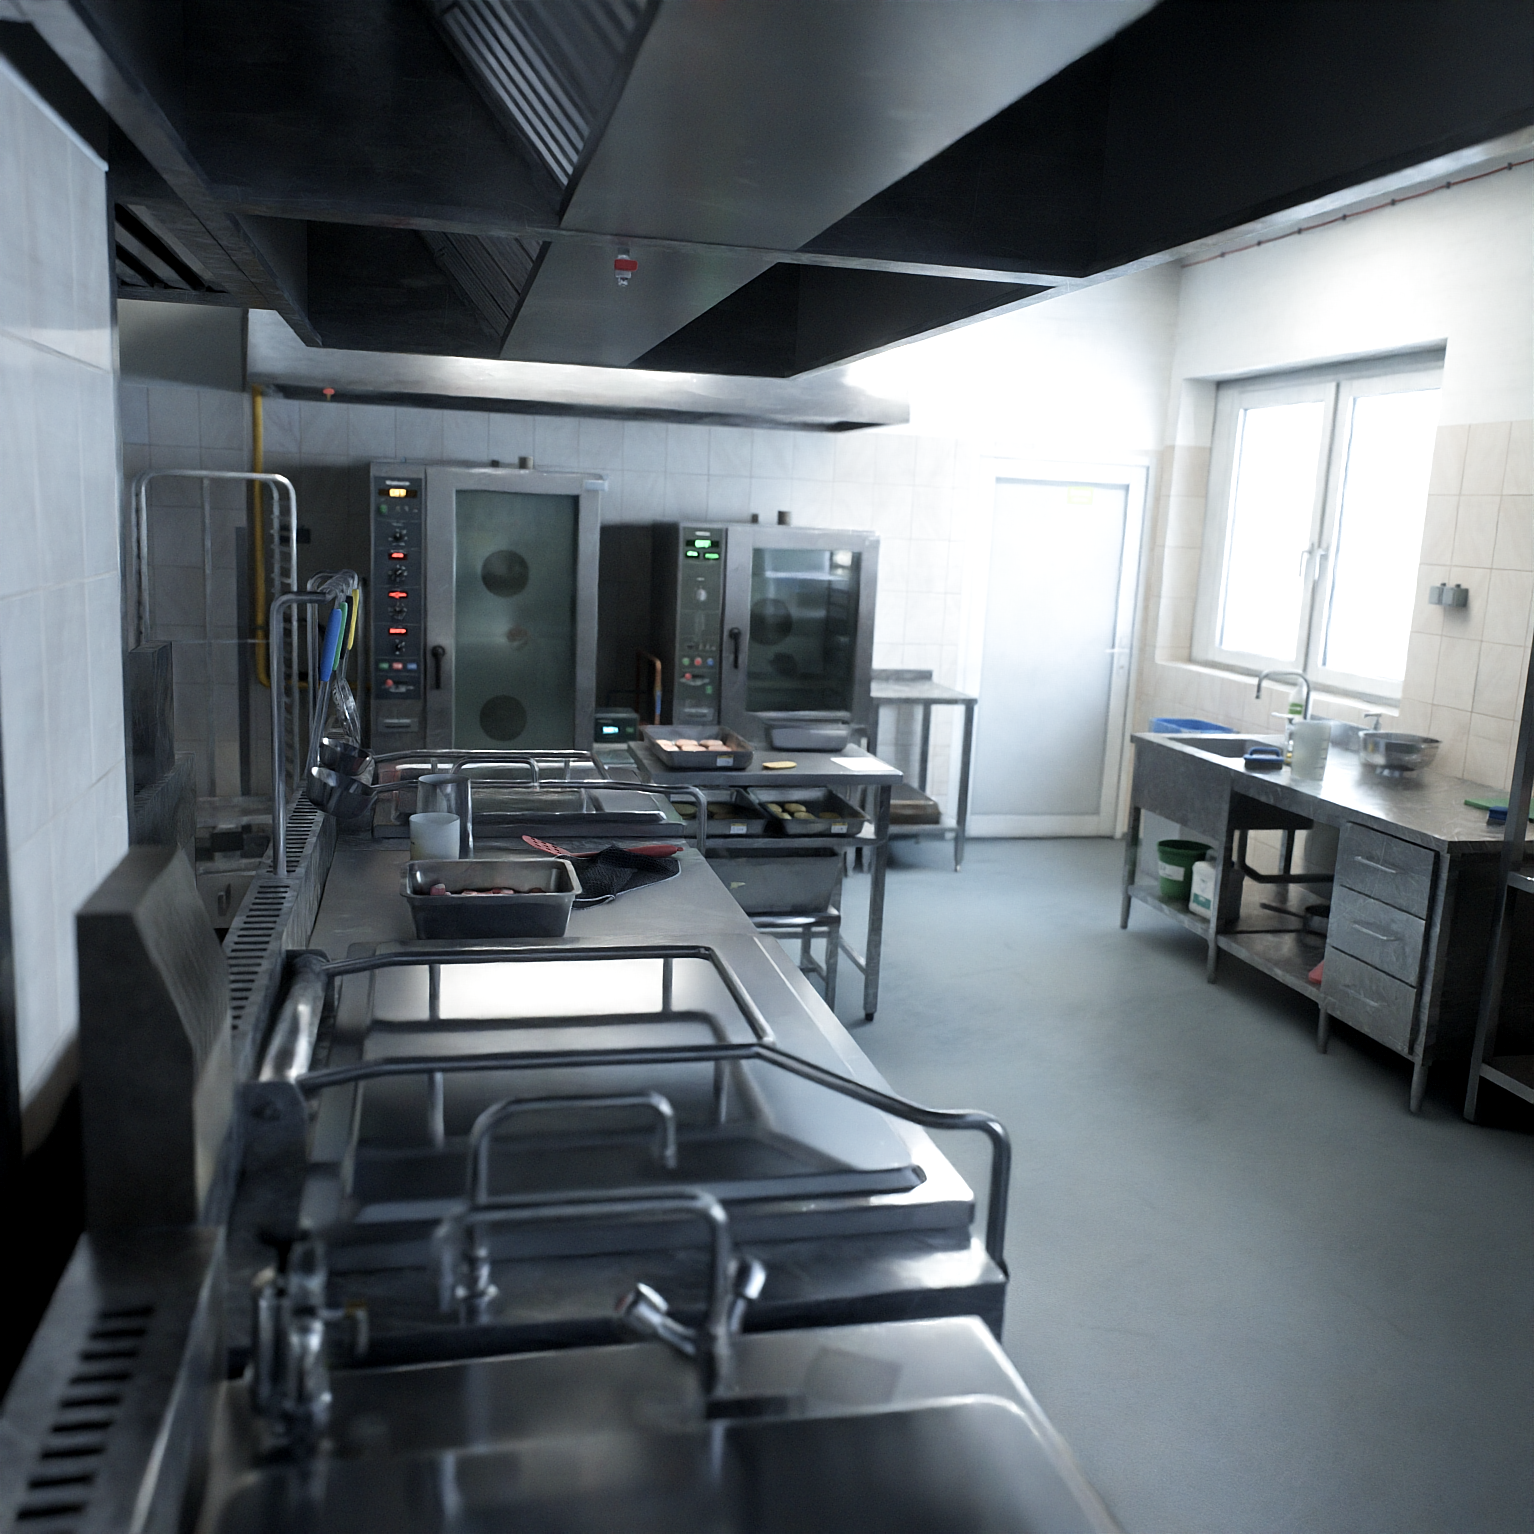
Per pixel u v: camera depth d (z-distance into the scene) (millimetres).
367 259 4098
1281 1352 2961
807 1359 1339
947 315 3003
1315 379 6489
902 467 7138
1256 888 6042
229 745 6610
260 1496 1025
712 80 1386
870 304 3673
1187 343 7220
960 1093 4225
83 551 1785
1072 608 7518
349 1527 998
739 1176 1594
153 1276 1167
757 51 1292
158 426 6291
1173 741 5746
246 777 6652
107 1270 1172
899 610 7275
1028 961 5534
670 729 4974
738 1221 1540
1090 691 7631
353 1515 1010
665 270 2507
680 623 6183
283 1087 1649
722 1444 1106
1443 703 5372
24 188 1520
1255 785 5024
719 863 4655
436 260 3846
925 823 6865
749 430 6931
